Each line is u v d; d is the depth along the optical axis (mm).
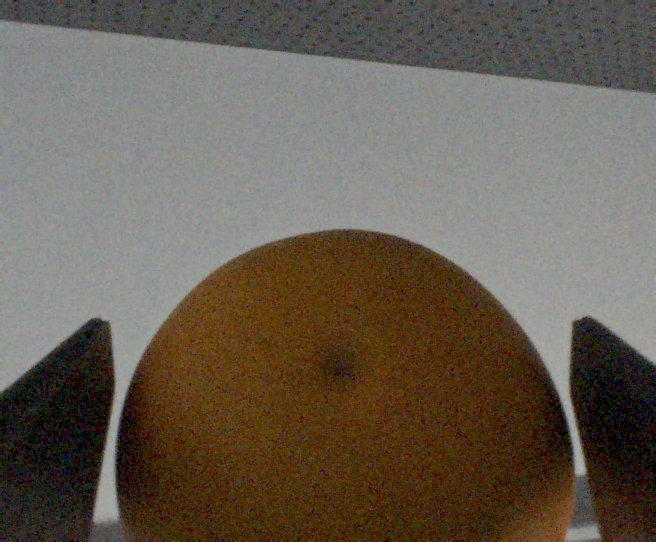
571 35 776
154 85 790
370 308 81
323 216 832
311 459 72
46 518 78
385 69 886
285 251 92
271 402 75
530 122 945
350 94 866
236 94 819
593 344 88
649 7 691
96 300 738
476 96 923
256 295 85
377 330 79
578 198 952
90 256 742
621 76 938
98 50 776
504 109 934
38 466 76
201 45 814
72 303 730
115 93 775
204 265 779
